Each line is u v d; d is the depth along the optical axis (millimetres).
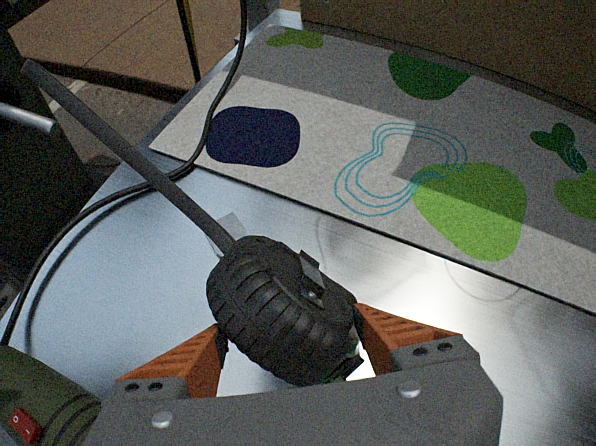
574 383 236
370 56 449
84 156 1614
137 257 310
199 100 411
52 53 2014
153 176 195
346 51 456
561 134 373
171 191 198
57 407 190
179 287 294
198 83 437
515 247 298
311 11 496
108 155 1607
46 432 179
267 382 253
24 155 1132
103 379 253
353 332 181
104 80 1885
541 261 289
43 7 2500
